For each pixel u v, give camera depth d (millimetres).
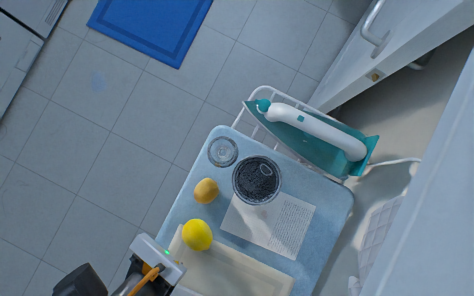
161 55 1707
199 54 1717
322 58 1716
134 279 570
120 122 1688
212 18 1732
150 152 1676
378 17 1164
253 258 777
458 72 705
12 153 1675
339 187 791
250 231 782
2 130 1684
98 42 1721
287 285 772
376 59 716
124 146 1678
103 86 1703
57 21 1730
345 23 1731
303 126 680
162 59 1705
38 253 1635
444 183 175
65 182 1663
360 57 944
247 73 1709
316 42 1723
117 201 1656
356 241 779
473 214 174
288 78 1707
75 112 1692
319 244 780
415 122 784
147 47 1710
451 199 174
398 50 601
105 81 1705
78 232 1644
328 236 782
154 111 1693
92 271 522
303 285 773
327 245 780
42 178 1665
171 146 1678
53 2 1632
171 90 1701
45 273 1628
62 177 1665
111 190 1660
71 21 1730
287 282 772
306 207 787
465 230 173
